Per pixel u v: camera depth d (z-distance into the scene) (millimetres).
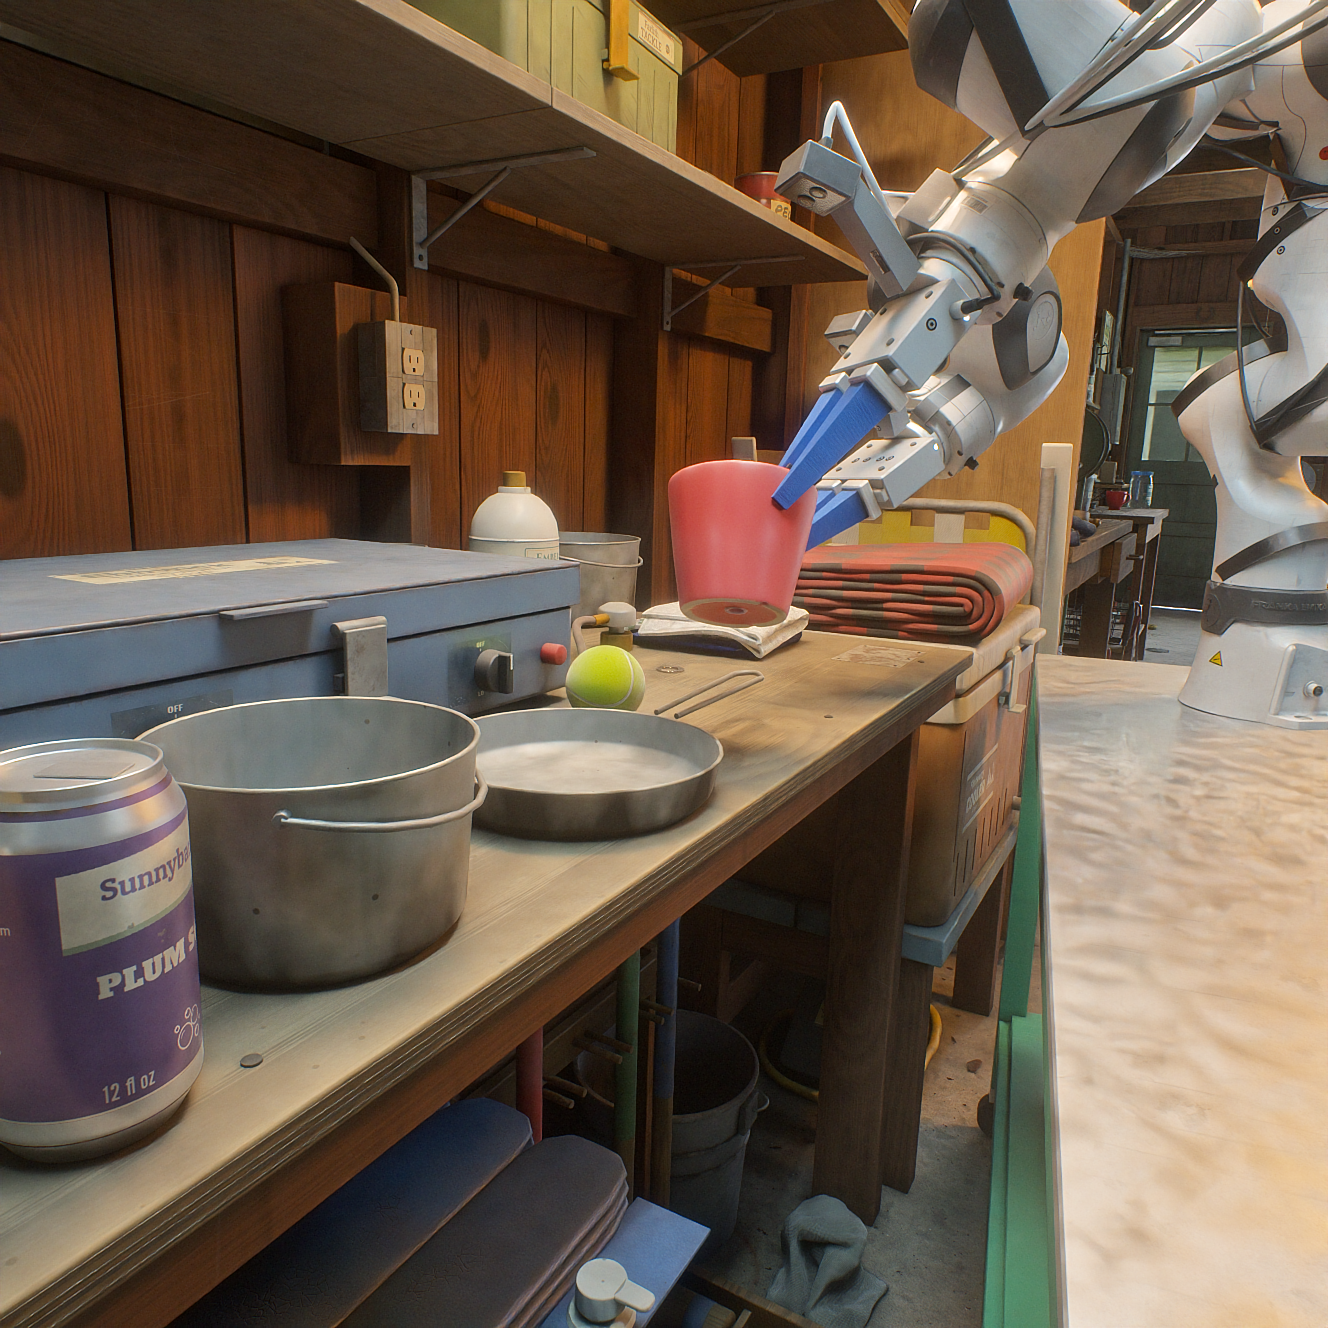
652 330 1721
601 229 1448
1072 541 2091
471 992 416
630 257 1719
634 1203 716
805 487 678
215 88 919
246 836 386
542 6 955
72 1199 295
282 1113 335
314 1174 370
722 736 806
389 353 1126
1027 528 1797
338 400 1132
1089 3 585
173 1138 322
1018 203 669
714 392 2120
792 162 658
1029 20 587
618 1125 1026
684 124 1880
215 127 1007
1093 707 1105
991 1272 1025
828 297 2153
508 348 1515
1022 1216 1087
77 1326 293
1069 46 586
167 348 1040
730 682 1001
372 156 1119
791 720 861
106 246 972
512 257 1427
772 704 916
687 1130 1220
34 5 754
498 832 588
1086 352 1923
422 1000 407
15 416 919
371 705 524
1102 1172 375
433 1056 399
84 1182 302
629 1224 696
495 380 1498
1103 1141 392
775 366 2258
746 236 1466
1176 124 599
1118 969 527
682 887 614
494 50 928
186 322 1055
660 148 1115
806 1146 1513
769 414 2284
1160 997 500
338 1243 629
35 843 282
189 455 1077
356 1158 389
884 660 1132
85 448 978
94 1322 298
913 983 1362
